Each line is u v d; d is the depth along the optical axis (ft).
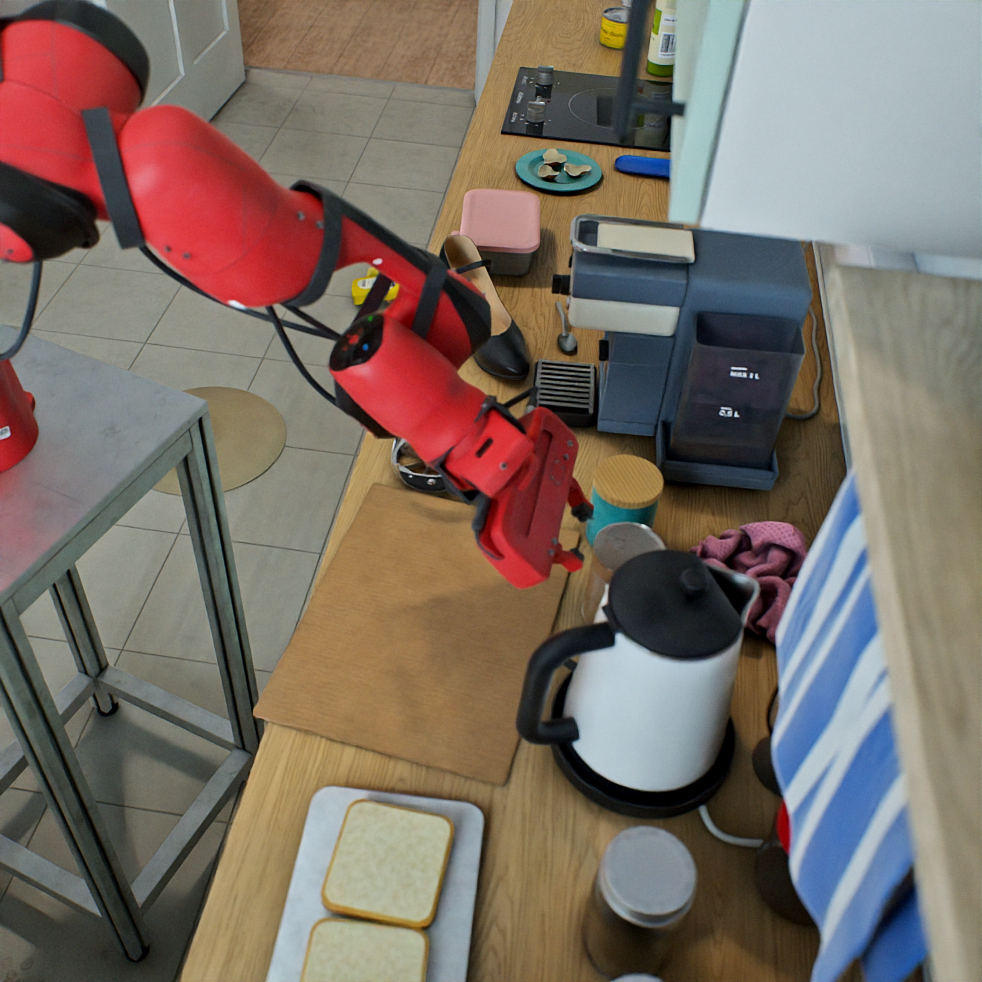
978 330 2.004
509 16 7.895
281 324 3.390
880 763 1.833
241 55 13.337
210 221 2.686
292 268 2.907
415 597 3.844
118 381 4.488
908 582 1.538
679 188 2.178
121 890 5.224
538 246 5.294
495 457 3.152
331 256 2.984
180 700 6.387
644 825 3.257
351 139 12.611
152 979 5.664
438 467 3.234
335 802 3.226
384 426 3.256
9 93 2.554
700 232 4.224
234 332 9.788
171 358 9.471
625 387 4.342
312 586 7.659
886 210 2.140
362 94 13.498
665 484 4.350
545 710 3.540
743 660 3.726
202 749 6.669
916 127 2.016
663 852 2.713
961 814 1.274
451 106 13.369
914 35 1.903
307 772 3.334
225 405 8.938
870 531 1.672
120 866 5.120
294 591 7.618
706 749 3.169
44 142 2.553
